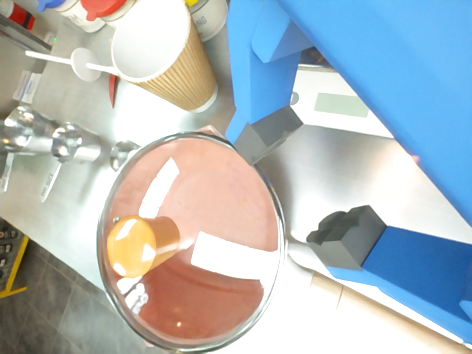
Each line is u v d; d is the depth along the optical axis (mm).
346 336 213
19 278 1546
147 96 341
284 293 236
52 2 333
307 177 246
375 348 204
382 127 216
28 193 403
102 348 1237
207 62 245
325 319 221
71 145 369
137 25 232
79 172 367
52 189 383
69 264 345
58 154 346
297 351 225
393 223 213
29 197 401
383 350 202
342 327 215
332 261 59
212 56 311
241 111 55
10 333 1498
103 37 396
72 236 351
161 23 239
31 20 1279
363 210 58
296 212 244
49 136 375
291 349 227
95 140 347
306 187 244
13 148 379
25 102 1389
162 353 1114
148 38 248
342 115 228
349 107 224
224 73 301
